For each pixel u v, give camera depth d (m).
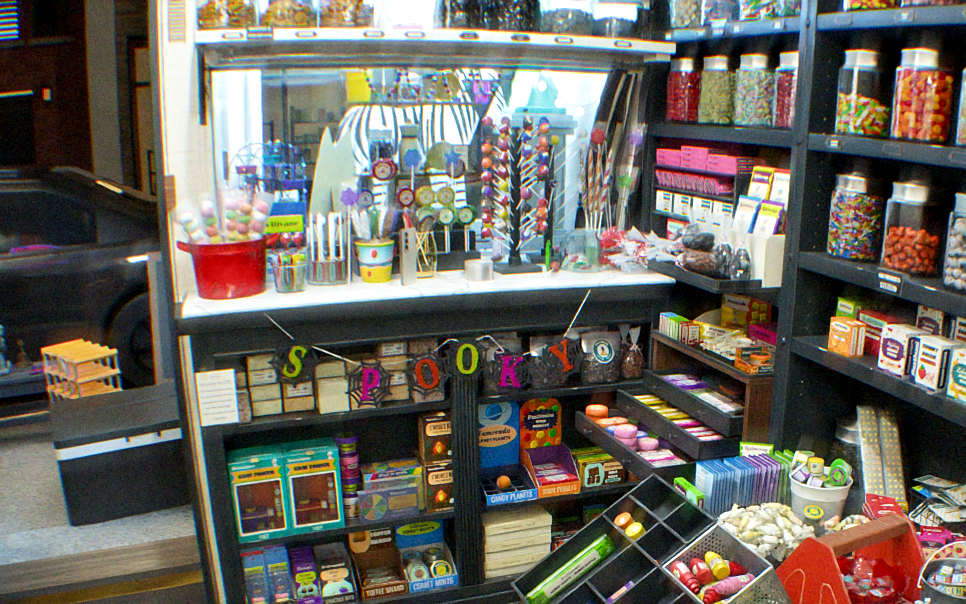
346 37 2.287
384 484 2.870
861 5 2.009
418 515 2.921
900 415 2.573
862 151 2.071
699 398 2.723
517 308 2.785
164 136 2.329
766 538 2.073
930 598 1.835
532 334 3.075
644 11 2.751
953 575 1.852
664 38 2.775
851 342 2.252
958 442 2.385
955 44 2.133
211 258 2.338
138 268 5.160
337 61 2.471
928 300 1.970
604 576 2.043
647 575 1.945
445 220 2.806
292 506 2.711
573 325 2.887
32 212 4.833
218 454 2.524
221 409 2.481
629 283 2.885
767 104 2.484
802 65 2.198
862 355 2.281
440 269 2.842
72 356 3.994
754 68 2.545
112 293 5.152
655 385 2.891
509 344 2.893
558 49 2.707
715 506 2.286
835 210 2.228
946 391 2.033
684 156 2.814
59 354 4.021
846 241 2.237
